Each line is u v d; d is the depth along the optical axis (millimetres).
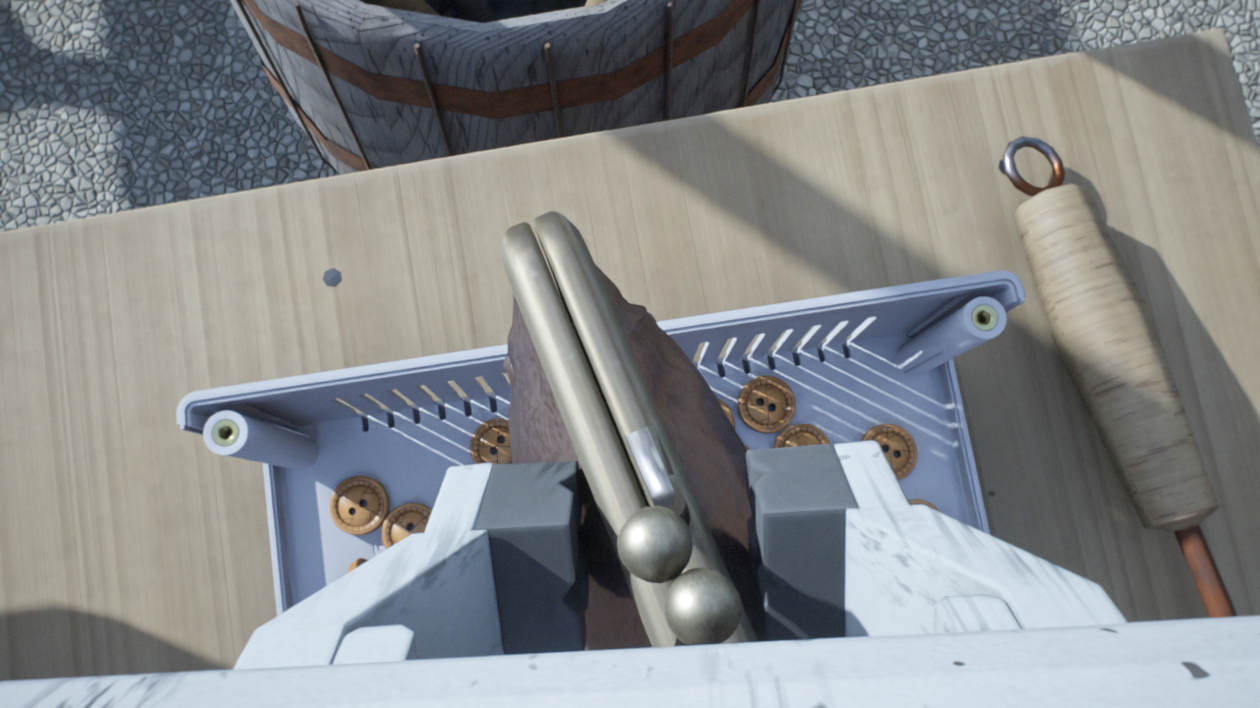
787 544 102
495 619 104
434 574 95
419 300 353
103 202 1144
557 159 362
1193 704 59
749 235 357
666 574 92
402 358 349
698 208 359
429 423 321
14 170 1149
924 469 320
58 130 1158
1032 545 340
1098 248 330
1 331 350
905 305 282
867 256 357
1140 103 367
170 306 351
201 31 1179
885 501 101
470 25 536
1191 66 370
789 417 318
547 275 117
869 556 98
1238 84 369
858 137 364
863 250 357
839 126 365
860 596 101
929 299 270
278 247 355
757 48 692
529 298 117
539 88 579
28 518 339
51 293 352
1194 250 358
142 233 356
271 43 640
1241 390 350
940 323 284
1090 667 62
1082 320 327
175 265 354
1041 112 366
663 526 92
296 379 259
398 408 318
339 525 312
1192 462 313
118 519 339
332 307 352
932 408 323
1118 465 326
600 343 113
